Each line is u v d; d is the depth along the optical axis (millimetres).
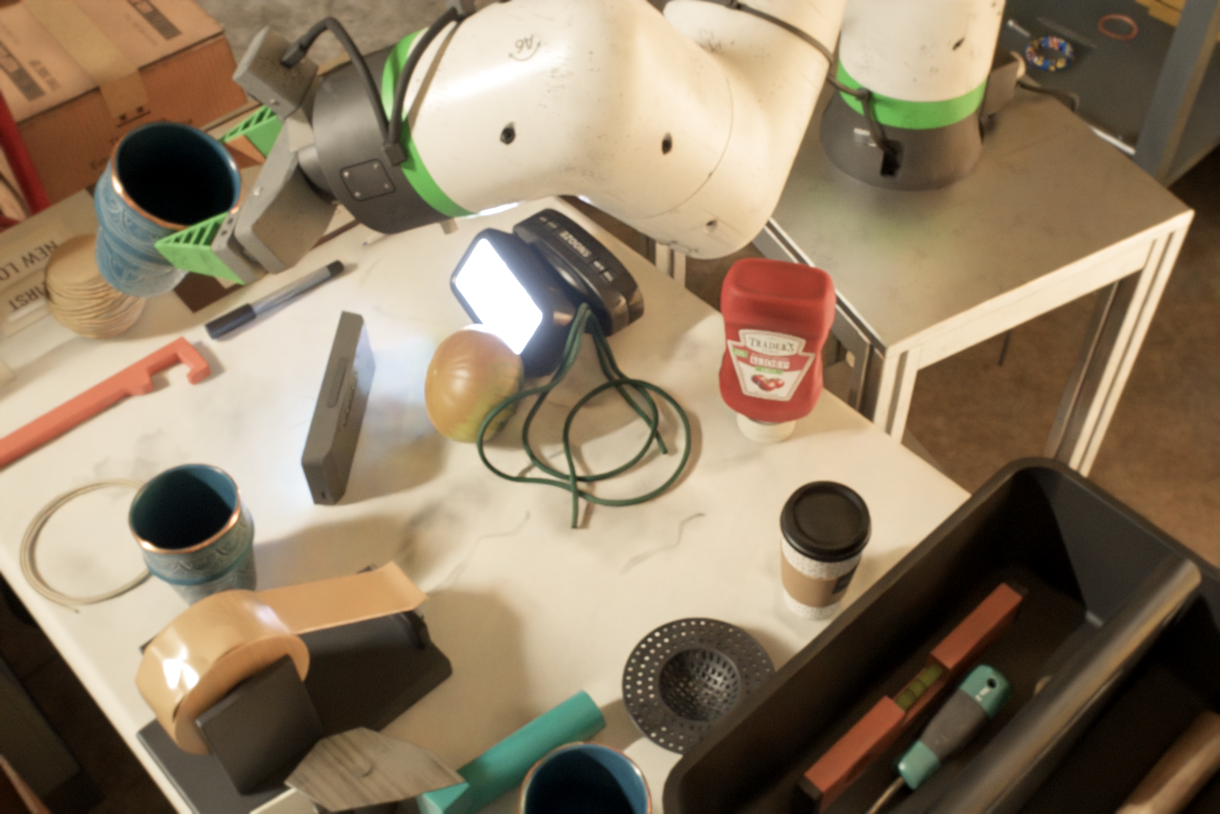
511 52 652
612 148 662
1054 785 906
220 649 824
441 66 675
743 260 1007
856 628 884
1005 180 1252
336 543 1056
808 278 994
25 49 1559
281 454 1115
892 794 894
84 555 1055
